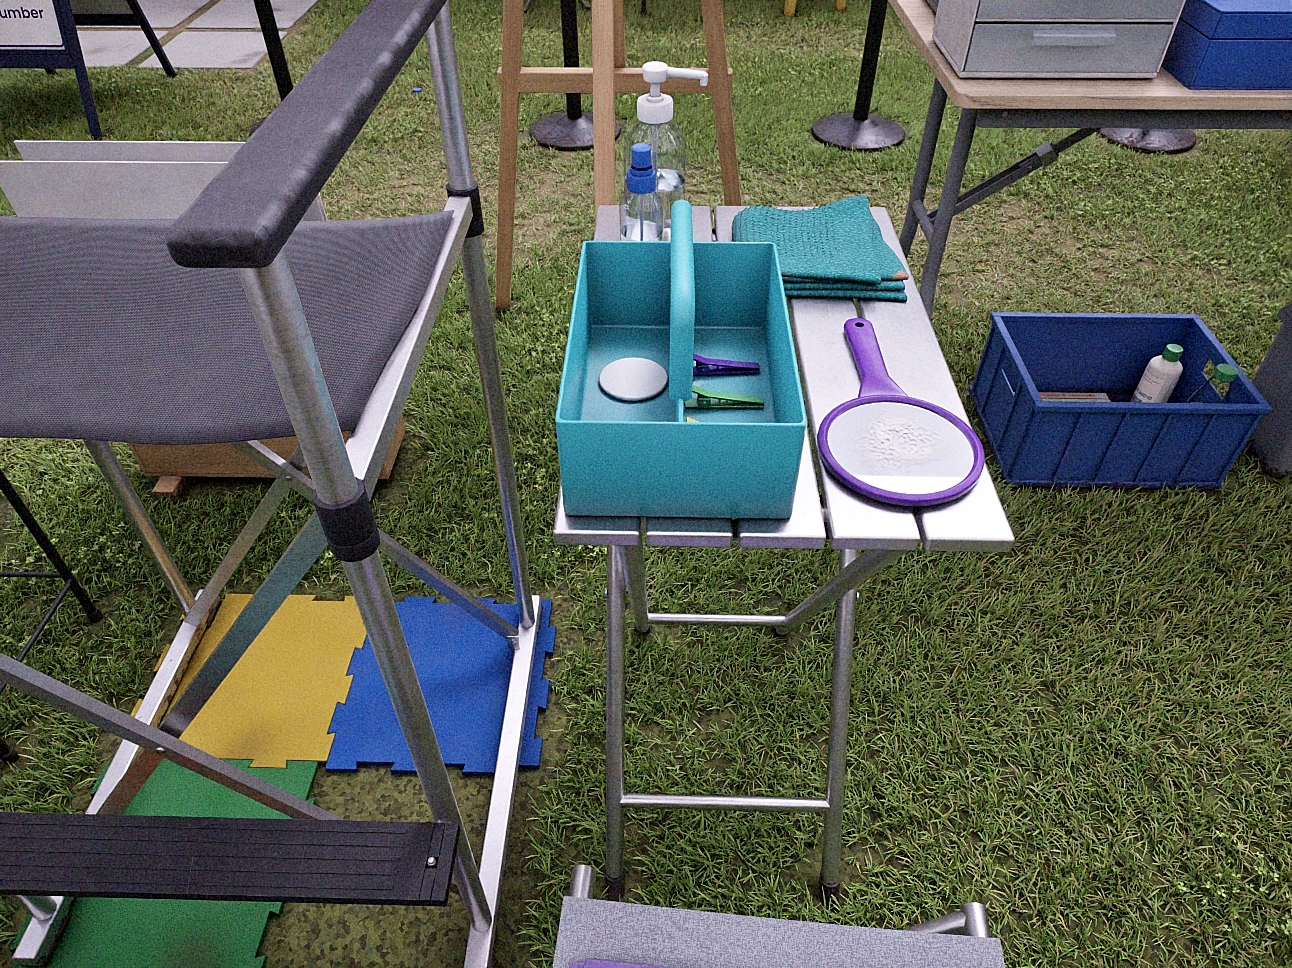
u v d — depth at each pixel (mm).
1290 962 1023
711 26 1519
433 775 785
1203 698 1287
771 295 724
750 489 589
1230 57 1071
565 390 588
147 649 1388
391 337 684
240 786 876
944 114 2988
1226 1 1064
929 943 643
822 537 599
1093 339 1747
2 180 1239
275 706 1299
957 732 1248
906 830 1167
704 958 638
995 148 2732
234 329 712
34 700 1296
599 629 1412
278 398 638
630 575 845
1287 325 1600
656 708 1289
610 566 1016
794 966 634
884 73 3245
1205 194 2524
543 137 2825
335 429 521
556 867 1120
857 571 821
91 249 815
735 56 3417
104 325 722
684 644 1389
